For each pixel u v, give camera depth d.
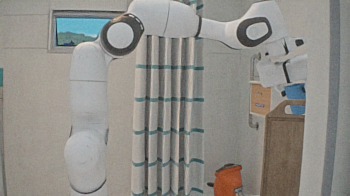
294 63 1.103
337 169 0.447
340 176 0.448
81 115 0.995
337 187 0.449
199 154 1.866
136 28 0.944
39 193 2.266
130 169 2.367
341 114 0.443
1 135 2.147
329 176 0.441
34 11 2.197
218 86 2.441
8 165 2.219
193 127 1.885
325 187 0.441
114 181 2.352
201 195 1.854
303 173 0.492
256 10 1.076
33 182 2.255
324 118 0.445
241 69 2.436
